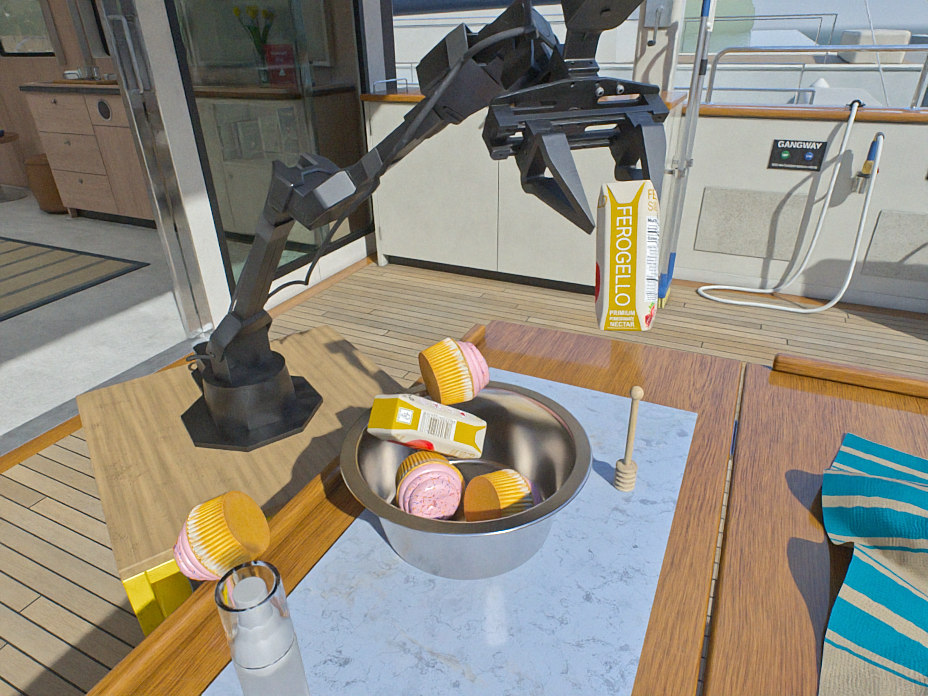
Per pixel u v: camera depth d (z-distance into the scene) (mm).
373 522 531
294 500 539
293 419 914
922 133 2295
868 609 424
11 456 1792
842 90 5948
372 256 3345
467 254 2926
